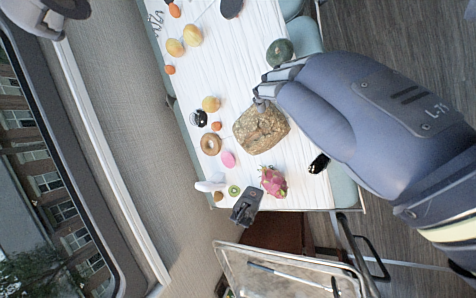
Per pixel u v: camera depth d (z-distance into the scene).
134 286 0.345
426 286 0.884
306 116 0.069
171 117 0.629
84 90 0.335
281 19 0.301
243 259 0.417
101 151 0.341
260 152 0.356
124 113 0.447
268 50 0.293
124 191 0.364
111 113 0.412
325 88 0.067
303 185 0.380
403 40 0.665
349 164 0.060
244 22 0.339
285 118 0.324
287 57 0.283
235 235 0.834
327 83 0.067
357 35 0.749
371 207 0.941
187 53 0.454
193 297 0.488
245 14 0.333
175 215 0.522
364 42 0.742
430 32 0.612
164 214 0.485
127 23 0.526
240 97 0.403
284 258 0.326
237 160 0.469
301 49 0.300
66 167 0.297
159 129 0.557
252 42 0.346
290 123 0.354
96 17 0.426
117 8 0.500
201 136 0.522
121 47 0.484
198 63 0.442
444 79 0.630
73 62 0.325
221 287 0.600
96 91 0.387
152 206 0.455
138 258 0.378
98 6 0.439
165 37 0.483
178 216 0.533
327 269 0.268
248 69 0.369
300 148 0.358
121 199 0.354
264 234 0.835
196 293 0.504
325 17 0.796
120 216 0.369
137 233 0.365
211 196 0.593
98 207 0.328
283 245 0.711
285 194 0.307
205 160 0.545
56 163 0.302
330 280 0.286
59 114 0.304
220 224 0.741
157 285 0.392
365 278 0.315
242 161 0.460
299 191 0.390
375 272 1.035
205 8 0.380
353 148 0.056
